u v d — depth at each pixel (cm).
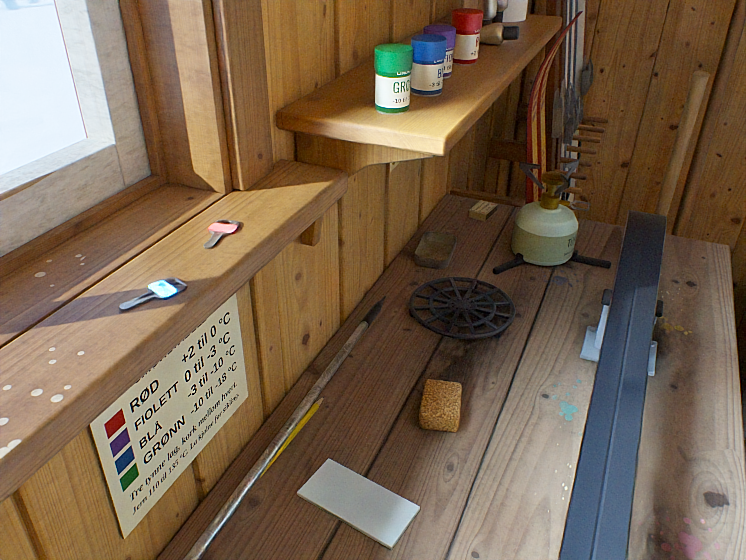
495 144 171.4
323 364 92.5
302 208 61.5
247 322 74.1
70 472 52.4
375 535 68.4
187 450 67.0
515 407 85.5
